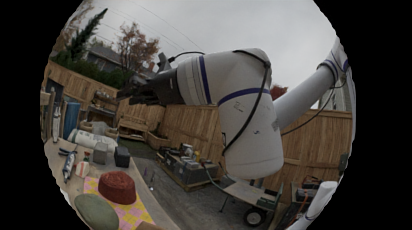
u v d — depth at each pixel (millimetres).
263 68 154
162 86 195
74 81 2433
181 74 178
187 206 1281
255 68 156
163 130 5113
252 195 1199
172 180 2009
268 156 117
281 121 234
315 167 1095
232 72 161
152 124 5083
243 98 145
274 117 137
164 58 233
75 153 390
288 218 550
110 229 108
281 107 240
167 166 2320
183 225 864
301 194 637
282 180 1502
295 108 225
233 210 1310
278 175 1600
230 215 1173
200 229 836
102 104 3447
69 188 135
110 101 3681
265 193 1250
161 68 234
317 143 1221
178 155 2524
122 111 3907
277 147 122
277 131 131
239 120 143
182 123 4200
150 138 4328
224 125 166
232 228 871
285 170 1539
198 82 173
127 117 4232
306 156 1315
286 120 232
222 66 164
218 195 1778
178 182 1909
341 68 128
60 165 188
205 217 1090
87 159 443
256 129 129
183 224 882
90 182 297
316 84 208
